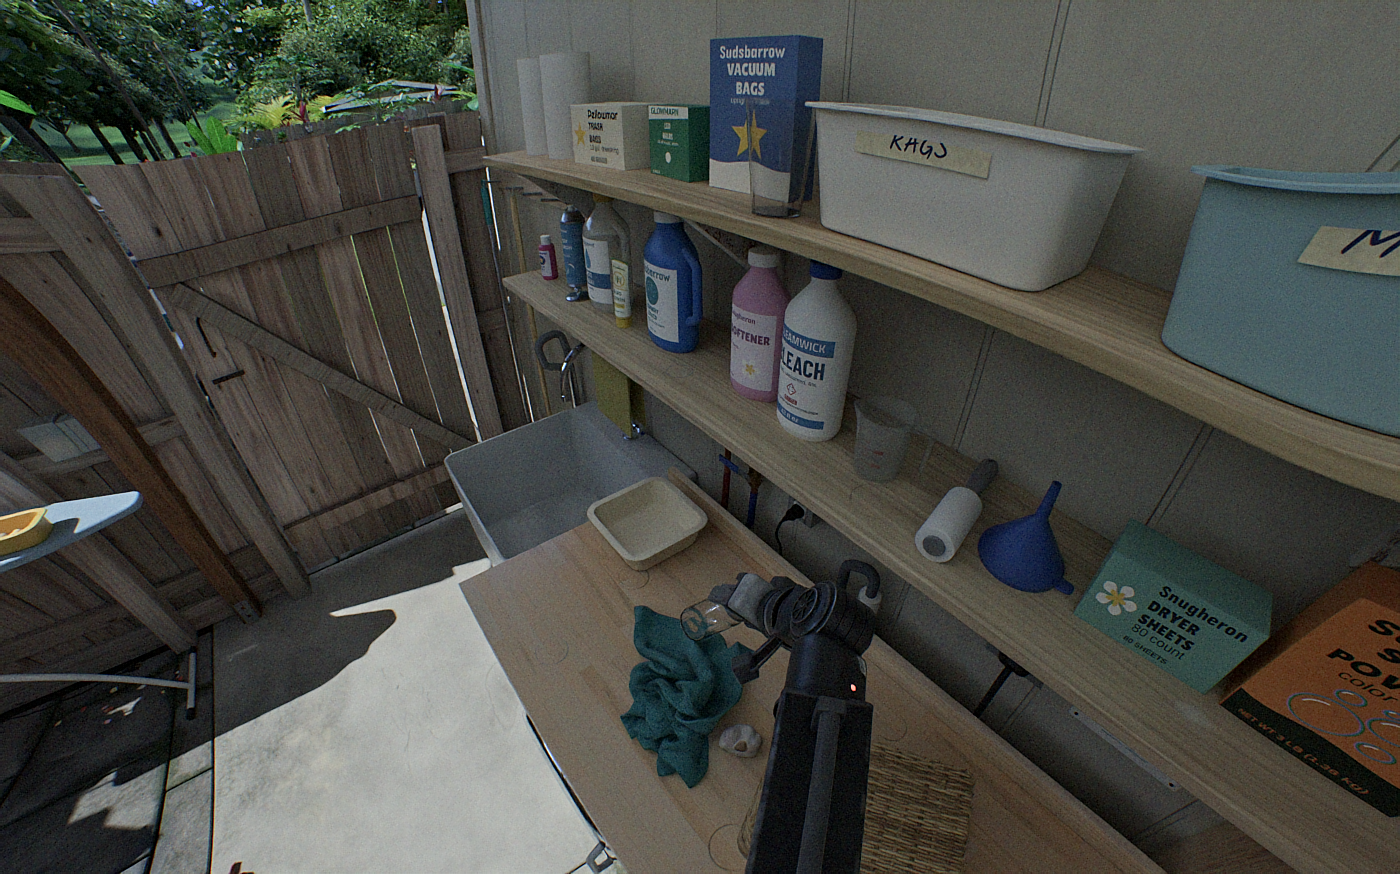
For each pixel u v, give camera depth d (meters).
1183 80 0.425
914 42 0.624
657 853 0.740
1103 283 0.508
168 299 1.460
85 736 1.605
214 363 1.665
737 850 0.745
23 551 1.223
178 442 1.684
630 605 1.130
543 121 1.192
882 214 0.539
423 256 2.006
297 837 1.400
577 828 1.517
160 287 1.454
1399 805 0.379
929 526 0.634
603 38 1.135
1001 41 0.541
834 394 0.798
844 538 1.144
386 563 2.380
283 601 2.158
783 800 0.354
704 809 0.797
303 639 2.009
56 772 1.519
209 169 1.402
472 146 1.912
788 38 0.610
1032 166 0.395
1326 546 0.461
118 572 1.621
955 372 0.788
